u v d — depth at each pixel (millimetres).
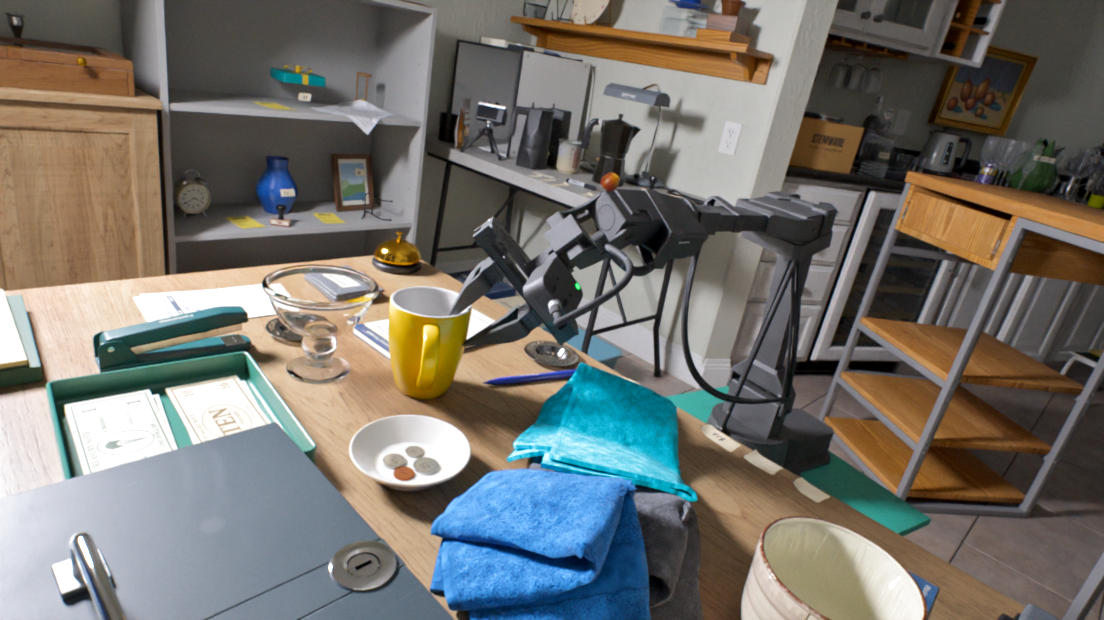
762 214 773
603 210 640
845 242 2547
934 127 3135
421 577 468
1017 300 2962
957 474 2124
